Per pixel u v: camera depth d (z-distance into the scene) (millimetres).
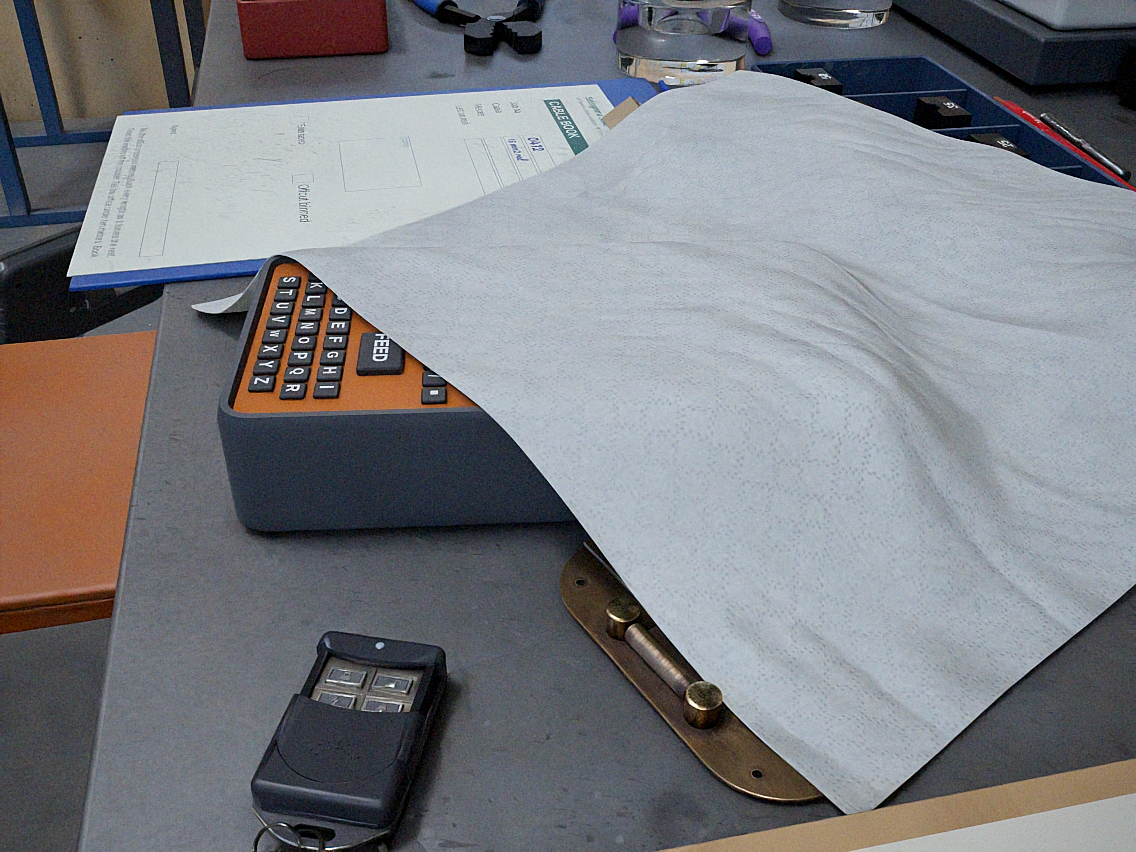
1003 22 758
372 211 566
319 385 358
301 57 783
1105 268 462
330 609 342
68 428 1023
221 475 395
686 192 583
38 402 1056
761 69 697
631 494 337
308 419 343
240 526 372
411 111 684
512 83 745
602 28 855
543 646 331
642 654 320
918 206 518
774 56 806
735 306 399
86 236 540
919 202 521
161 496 384
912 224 509
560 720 308
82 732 742
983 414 396
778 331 382
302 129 658
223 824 279
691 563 332
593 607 340
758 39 797
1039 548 358
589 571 354
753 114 623
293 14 763
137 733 302
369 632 334
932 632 332
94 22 3055
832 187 551
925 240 501
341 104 694
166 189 586
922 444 358
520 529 374
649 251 433
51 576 863
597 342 378
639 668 321
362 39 783
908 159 566
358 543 367
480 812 284
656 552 331
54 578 861
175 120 669
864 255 502
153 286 1730
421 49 803
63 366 1109
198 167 610
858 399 355
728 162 598
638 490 337
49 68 2934
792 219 542
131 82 3164
